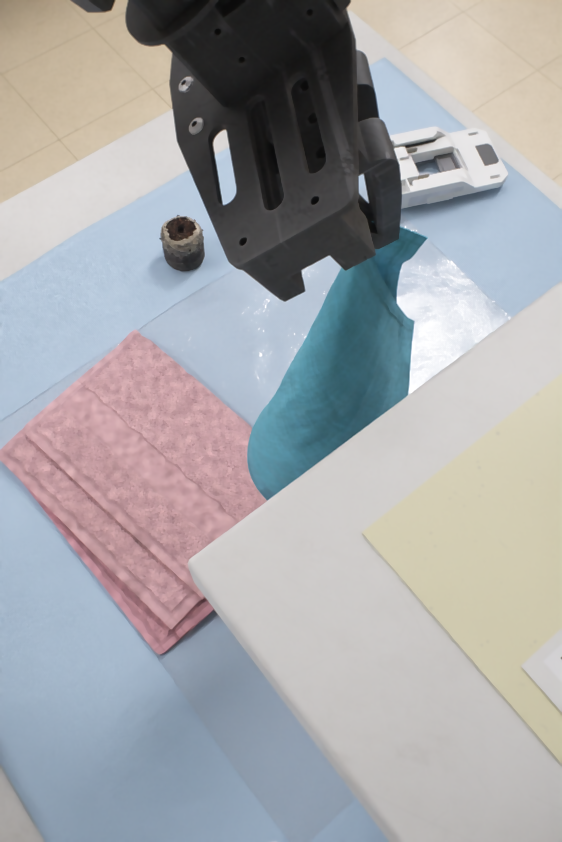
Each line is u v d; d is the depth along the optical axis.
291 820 0.582
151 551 0.650
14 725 0.605
